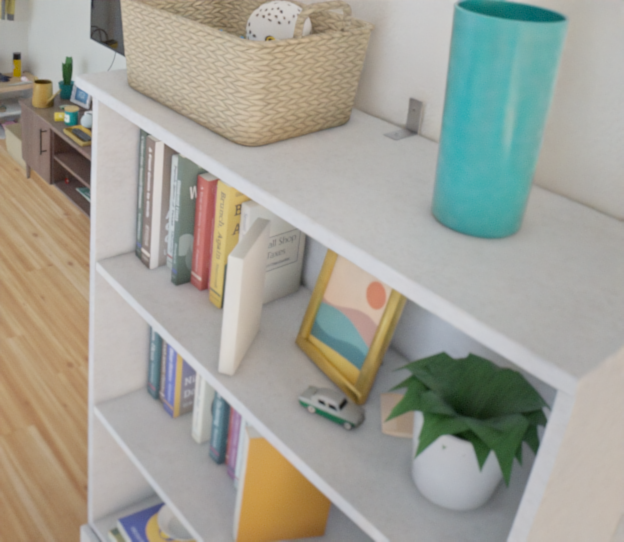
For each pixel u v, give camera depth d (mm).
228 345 1061
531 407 808
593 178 861
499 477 813
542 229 802
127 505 1575
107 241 1368
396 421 972
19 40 5688
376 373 1006
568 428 596
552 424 606
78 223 4410
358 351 1037
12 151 5238
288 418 987
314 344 1118
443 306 667
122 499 1562
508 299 668
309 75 1018
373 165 963
